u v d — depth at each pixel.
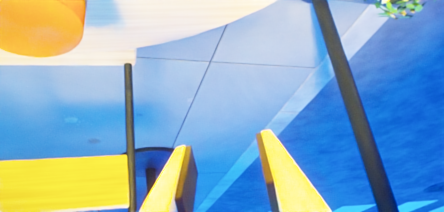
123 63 0.970
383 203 1.091
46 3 0.232
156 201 0.093
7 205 0.792
